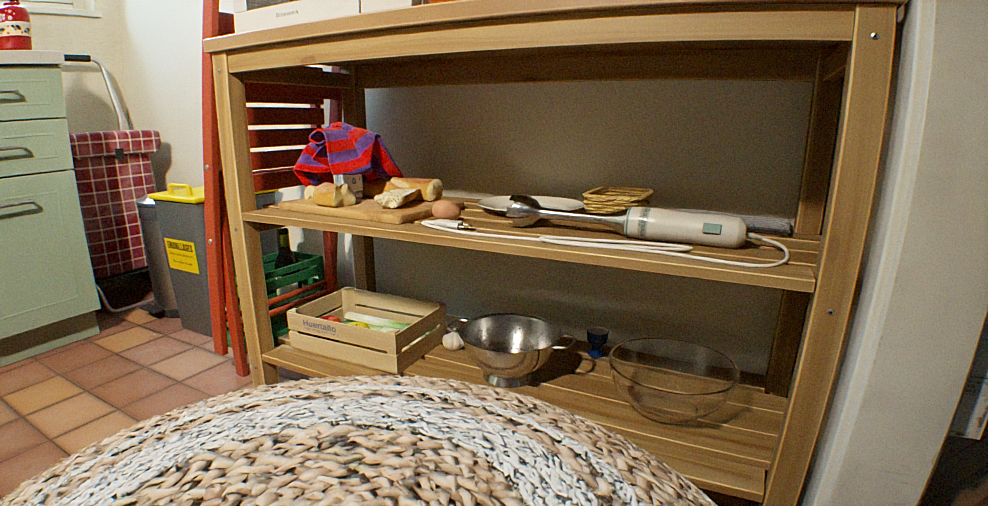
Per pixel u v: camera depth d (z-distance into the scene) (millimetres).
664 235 793
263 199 1550
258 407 474
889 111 623
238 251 1095
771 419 900
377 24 781
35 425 998
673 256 722
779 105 959
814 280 612
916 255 508
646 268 704
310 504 346
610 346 1249
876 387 558
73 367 1274
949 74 452
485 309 1392
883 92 525
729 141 1018
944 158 474
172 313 1641
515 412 488
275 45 909
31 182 1222
